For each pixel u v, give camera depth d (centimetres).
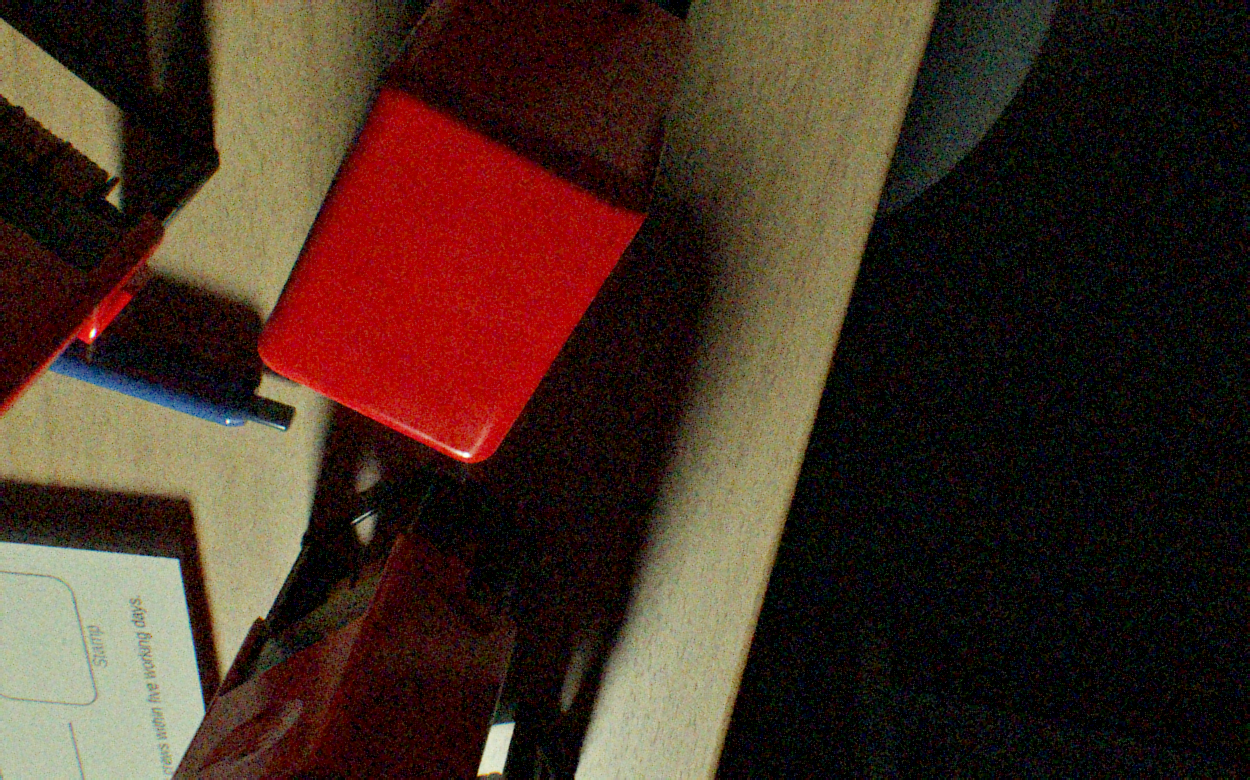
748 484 31.1
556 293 17.5
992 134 104.3
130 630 35.5
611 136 17.5
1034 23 54.6
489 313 17.8
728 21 24.9
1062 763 124.0
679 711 35.8
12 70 27.6
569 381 30.1
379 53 26.2
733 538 32.1
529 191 16.8
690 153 26.5
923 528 127.3
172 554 34.9
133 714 37.3
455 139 16.5
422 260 17.5
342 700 25.3
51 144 26.0
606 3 20.8
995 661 135.6
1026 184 106.3
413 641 27.4
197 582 35.3
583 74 18.5
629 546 32.7
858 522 128.0
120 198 28.9
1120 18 98.3
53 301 22.6
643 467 31.2
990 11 54.2
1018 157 105.1
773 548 32.2
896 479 124.5
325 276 17.9
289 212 28.6
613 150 17.2
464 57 17.0
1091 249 108.7
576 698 36.0
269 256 29.3
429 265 17.5
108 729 37.8
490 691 28.5
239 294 30.0
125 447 33.0
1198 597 127.4
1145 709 136.3
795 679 141.0
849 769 129.7
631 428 30.6
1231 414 115.7
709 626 33.9
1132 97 101.4
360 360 18.6
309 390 31.2
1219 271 108.4
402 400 18.9
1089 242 108.4
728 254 27.7
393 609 27.4
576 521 32.5
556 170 16.6
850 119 25.7
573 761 37.4
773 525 31.7
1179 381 114.6
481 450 19.4
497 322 17.9
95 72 27.2
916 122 57.2
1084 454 120.0
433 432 19.2
